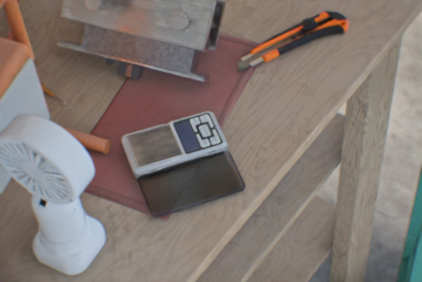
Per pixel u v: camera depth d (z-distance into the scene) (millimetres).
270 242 1422
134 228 1048
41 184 920
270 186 1081
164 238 1037
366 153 1480
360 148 1452
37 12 1278
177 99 1163
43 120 881
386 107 1452
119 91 1177
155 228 1046
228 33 1233
